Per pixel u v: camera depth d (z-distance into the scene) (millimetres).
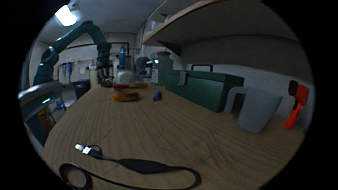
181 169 68
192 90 304
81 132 103
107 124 148
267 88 208
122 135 125
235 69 326
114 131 131
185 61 611
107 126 141
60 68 1261
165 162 80
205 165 71
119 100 270
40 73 104
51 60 159
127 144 106
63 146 50
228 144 104
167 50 791
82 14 395
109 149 88
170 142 120
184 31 349
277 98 167
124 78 1203
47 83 147
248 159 58
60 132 74
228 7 86
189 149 104
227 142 109
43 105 115
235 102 266
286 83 123
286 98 127
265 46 161
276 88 170
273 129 101
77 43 1292
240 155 73
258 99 248
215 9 120
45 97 127
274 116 159
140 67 1040
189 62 579
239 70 310
